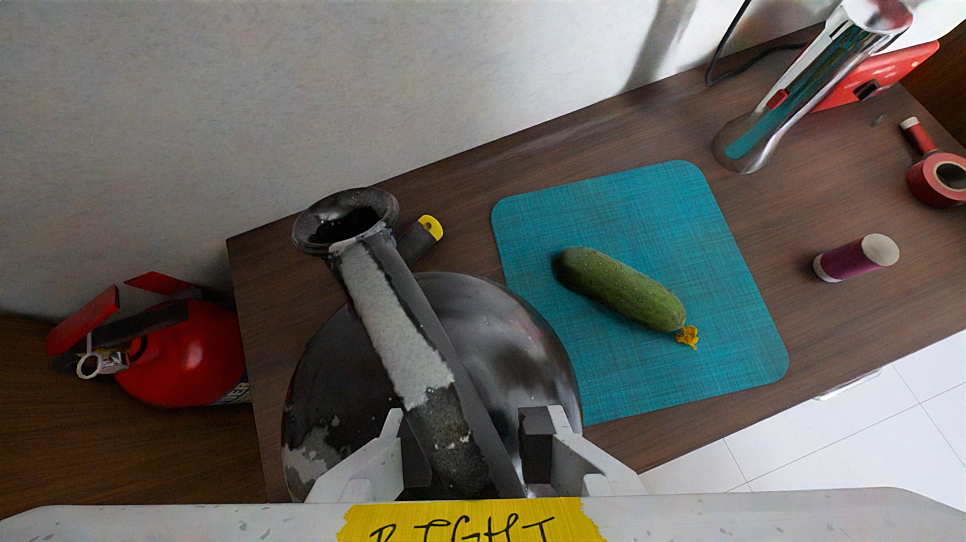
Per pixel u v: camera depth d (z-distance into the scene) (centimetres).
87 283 43.3
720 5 40.3
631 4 35.8
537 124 47.6
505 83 39.2
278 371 39.7
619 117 47.1
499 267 41.8
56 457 40.6
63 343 33.5
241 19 24.8
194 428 59.8
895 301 37.8
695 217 41.9
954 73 44.5
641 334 38.2
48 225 33.9
